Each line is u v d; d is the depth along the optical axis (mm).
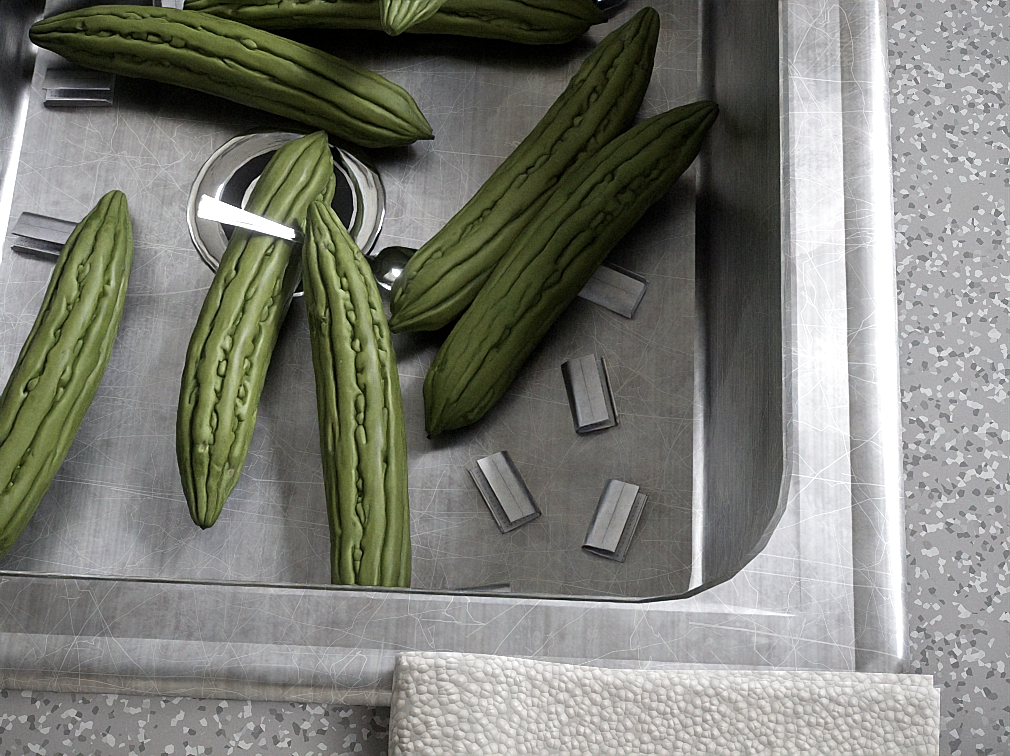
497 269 825
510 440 829
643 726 582
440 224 872
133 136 893
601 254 827
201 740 607
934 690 583
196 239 869
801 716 582
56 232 864
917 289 667
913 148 689
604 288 849
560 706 584
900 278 668
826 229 674
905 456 642
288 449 829
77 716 611
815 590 621
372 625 619
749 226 750
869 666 610
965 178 684
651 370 841
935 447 643
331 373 805
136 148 890
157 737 608
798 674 590
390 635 618
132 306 858
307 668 612
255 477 824
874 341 655
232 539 813
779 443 652
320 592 624
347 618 620
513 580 804
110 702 613
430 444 829
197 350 813
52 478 808
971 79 700
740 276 765
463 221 837
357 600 622
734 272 782
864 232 671
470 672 585
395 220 873
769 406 677
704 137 854
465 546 810
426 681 586
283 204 840
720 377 802
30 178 885
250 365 816
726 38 853
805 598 620
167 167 886
